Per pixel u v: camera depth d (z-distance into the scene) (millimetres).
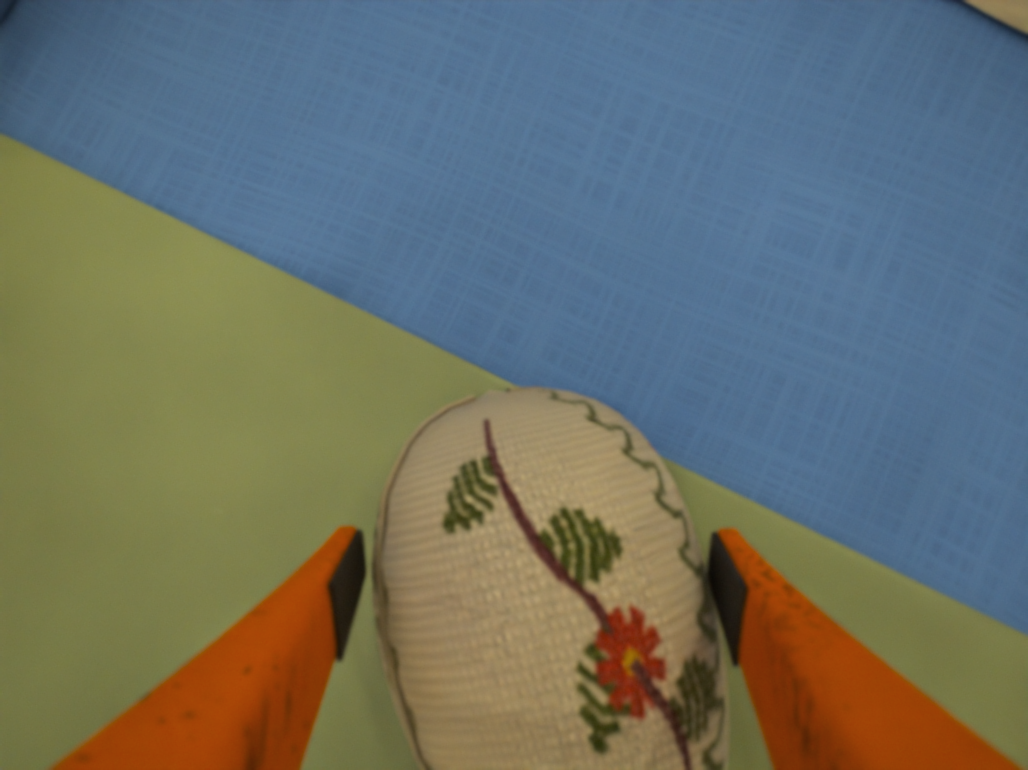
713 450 175
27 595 186
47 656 184
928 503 170
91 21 198
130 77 195
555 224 182
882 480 171
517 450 126
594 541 120
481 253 183
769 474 173
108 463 186
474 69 187
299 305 185
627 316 179
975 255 172
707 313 177
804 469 173
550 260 182
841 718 87
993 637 165
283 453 182
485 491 123
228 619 181
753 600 116
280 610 111
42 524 187
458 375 180
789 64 180
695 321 177
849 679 93
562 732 117
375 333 182
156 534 184
